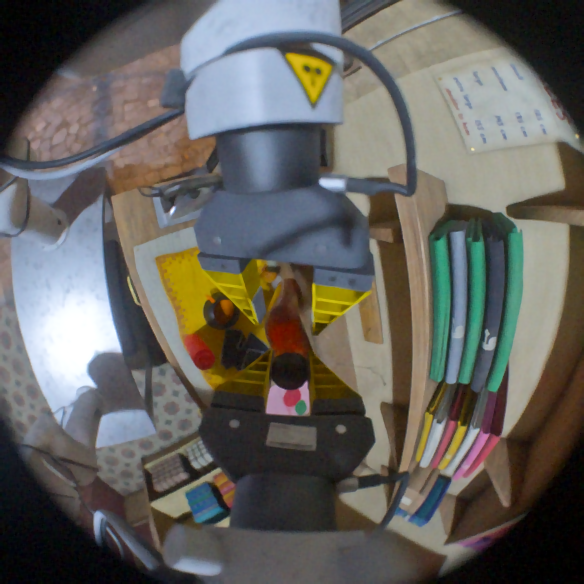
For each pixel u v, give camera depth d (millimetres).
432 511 368
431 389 272
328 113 58
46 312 287
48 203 264
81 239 359
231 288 165
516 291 124
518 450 224
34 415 429
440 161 298
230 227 104
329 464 76
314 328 163
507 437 287
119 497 677
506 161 193
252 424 98
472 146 231
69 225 327
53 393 270
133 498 750
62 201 298
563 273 160
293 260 109
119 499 657
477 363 180
